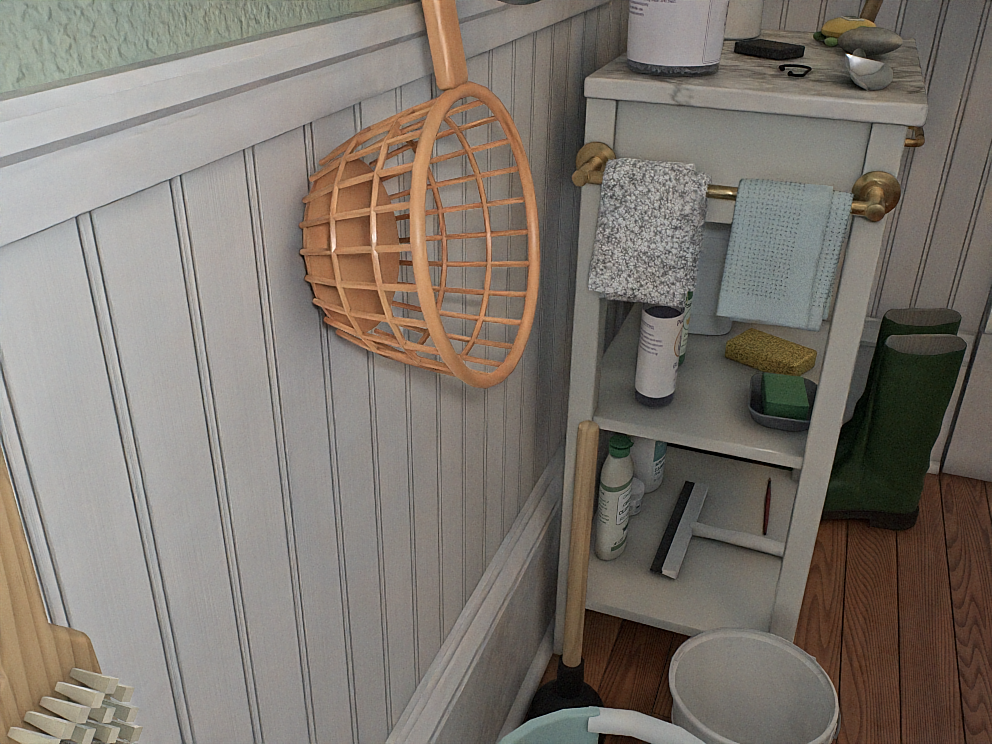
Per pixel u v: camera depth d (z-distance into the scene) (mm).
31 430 405
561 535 1307
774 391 1200
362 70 601
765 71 1051
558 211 1149
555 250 1168
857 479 1683
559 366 1298
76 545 445
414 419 822
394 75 645
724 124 991
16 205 363
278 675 665
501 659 1191
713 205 1033
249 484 582
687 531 1465
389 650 866
